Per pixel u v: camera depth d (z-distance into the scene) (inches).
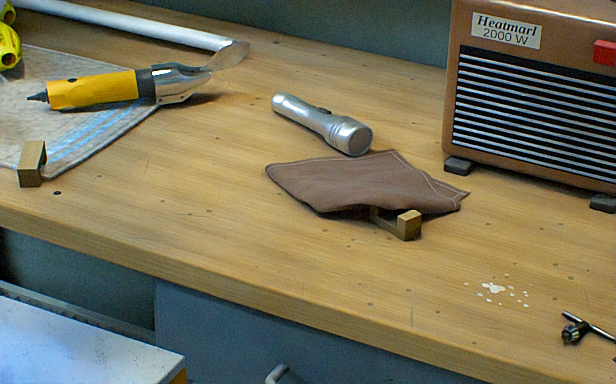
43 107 65.02
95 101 64.19
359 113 65.07
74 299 96.05
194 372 57.23
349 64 70.30
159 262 53.91
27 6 75.16
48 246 94.35
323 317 50.91
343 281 51.86
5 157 60.27
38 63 69.72
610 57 52.95
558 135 56.39
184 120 64.21
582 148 56.16
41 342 54.30
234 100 66.24
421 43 70.06
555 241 54.65
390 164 60.31
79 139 61.95
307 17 72.82
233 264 52.87
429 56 70.24
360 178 58.65
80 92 63.76
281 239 54.59
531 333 48.88
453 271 52.57
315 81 68.34
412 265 52.93
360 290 51.32
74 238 55.79
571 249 54.10
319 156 61.05
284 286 51.51
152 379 52.23
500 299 50.85
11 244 96.38
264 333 53.72
